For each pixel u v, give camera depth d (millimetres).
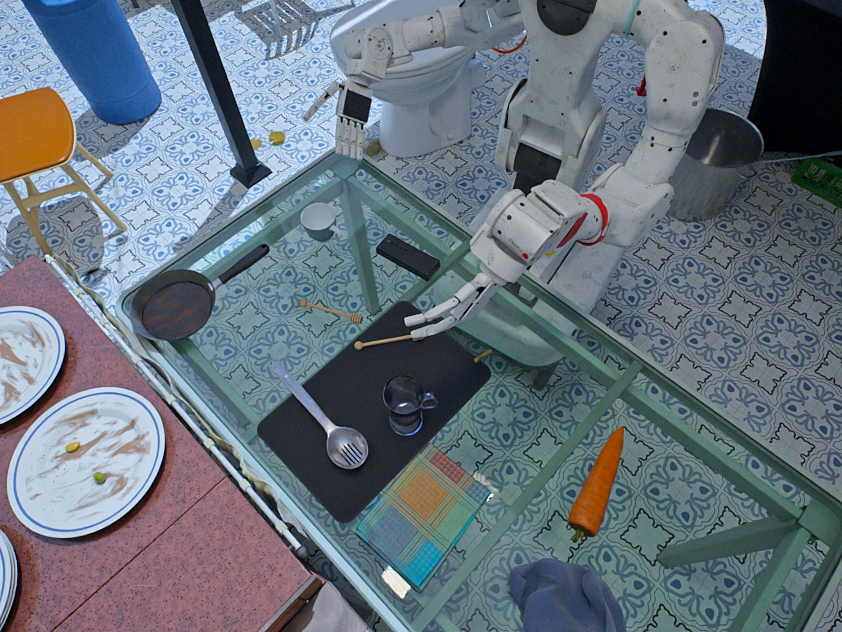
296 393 1205
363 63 1262
